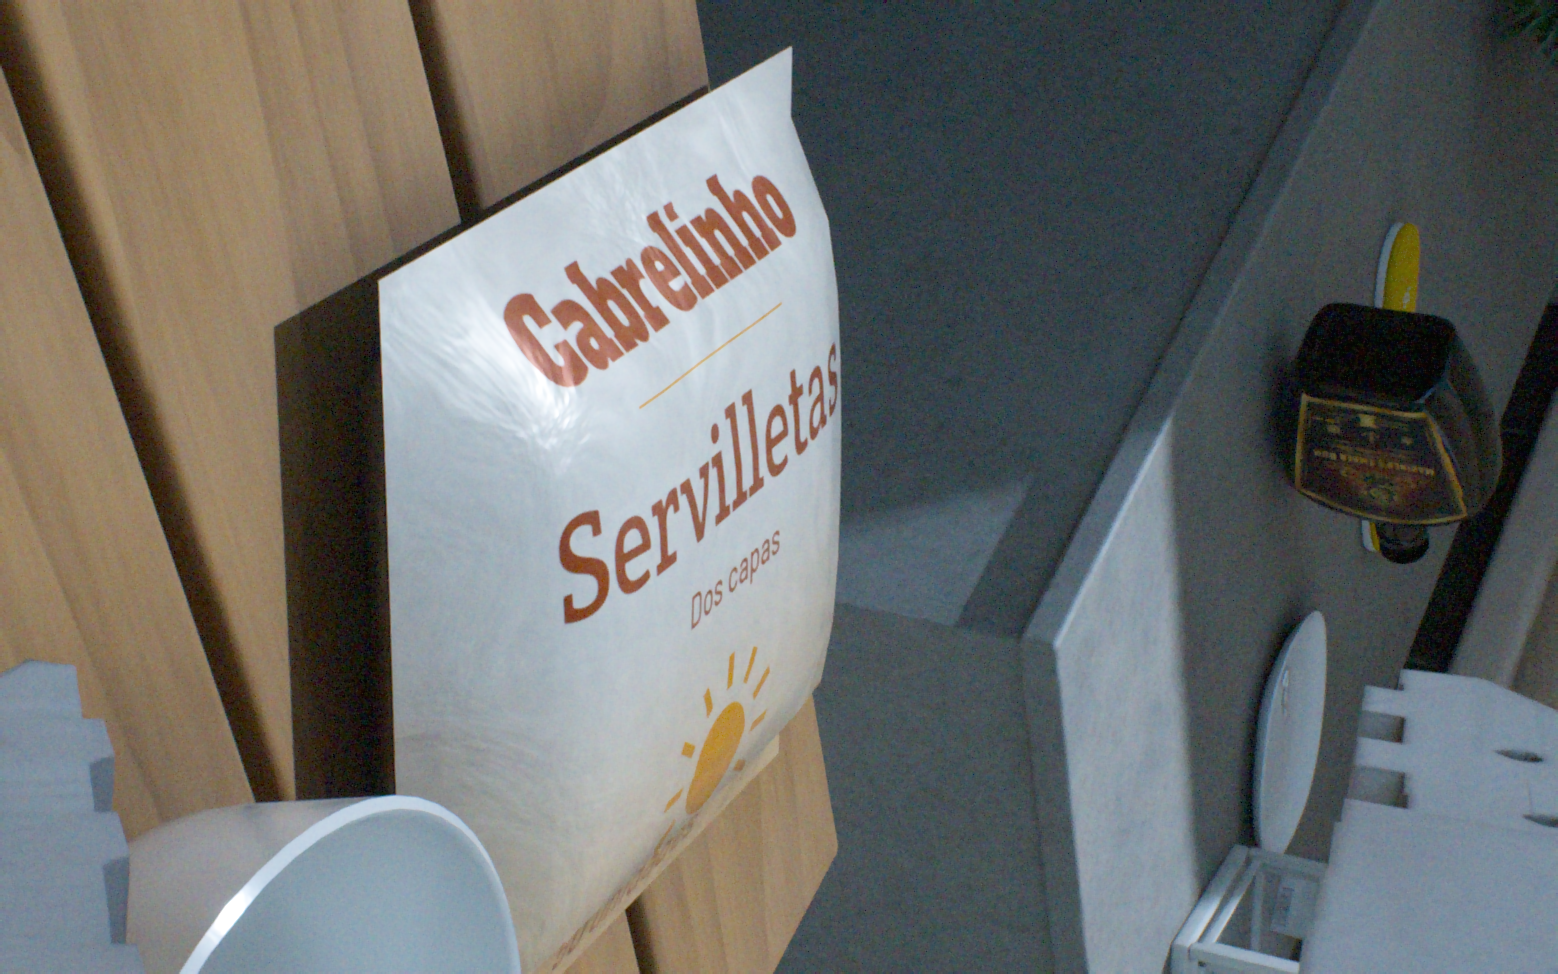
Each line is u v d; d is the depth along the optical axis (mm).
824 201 1958
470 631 569
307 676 570
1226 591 1927
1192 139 1957
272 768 567
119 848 122
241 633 547
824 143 2005
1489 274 2519
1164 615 1806
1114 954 1833
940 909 1822
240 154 521
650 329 599
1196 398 1787
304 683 570
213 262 519
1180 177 1929
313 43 536
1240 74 2002
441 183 584
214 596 539
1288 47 2017
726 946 780
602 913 661
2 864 119
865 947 1876
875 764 1760
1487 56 2356
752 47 2097
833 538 690
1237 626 1968
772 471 641
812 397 658
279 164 532
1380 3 2022
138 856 472
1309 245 1964
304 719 572
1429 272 2308
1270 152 1917
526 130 610
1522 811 138
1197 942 1962
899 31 2089
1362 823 104
